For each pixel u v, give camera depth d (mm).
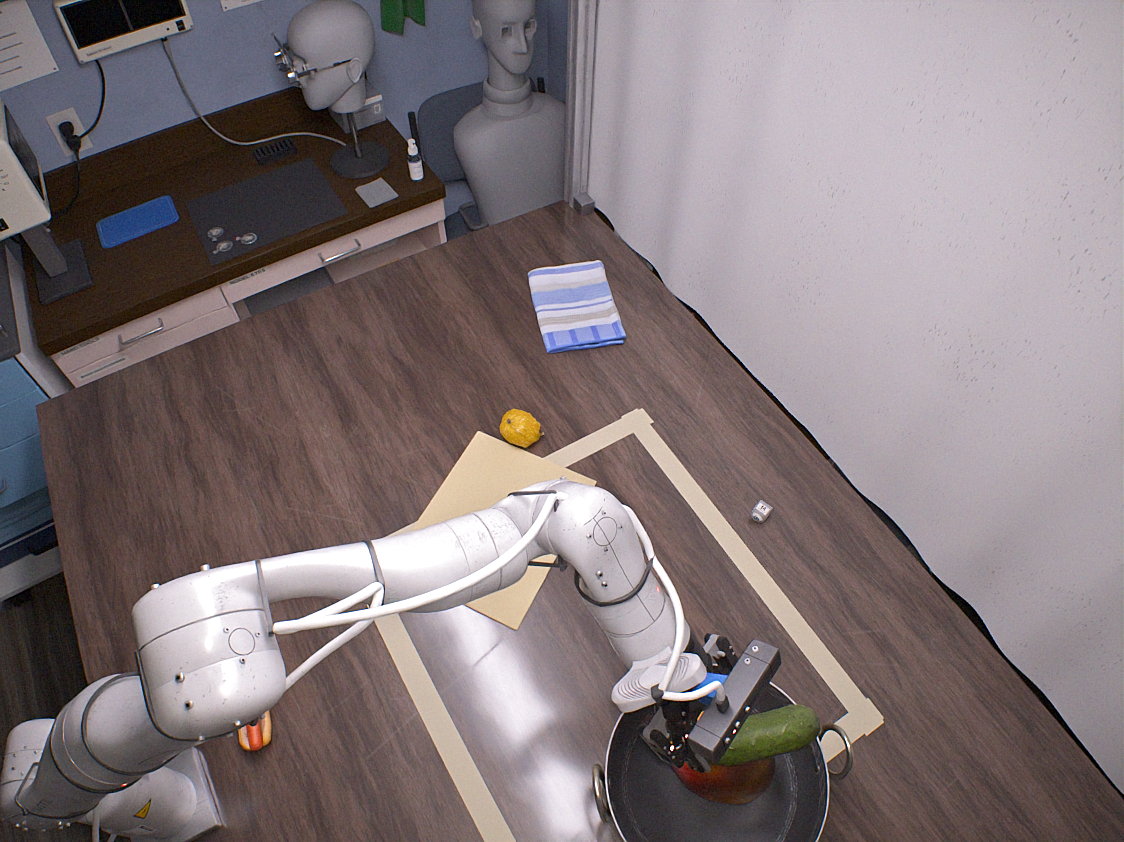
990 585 1086
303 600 1123
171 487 1233
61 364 1499
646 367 1424
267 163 1784
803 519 1234
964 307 910
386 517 1215
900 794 973
